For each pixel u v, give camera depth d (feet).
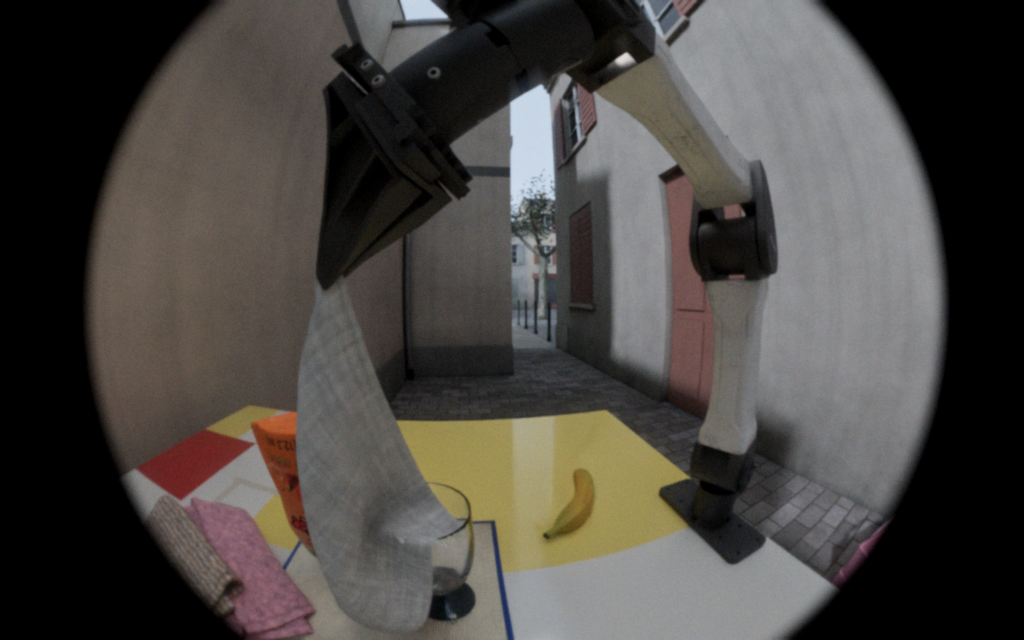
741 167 0.709
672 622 0.468
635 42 0.429
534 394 10.383
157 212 1.058
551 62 0.395
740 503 3.286
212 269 1.922
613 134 11.043
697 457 0.934
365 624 0.364
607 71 0.601
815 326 3.569
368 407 0.531
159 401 1.068
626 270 11.048
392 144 0.332
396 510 0.616
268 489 1.041
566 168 17.303
